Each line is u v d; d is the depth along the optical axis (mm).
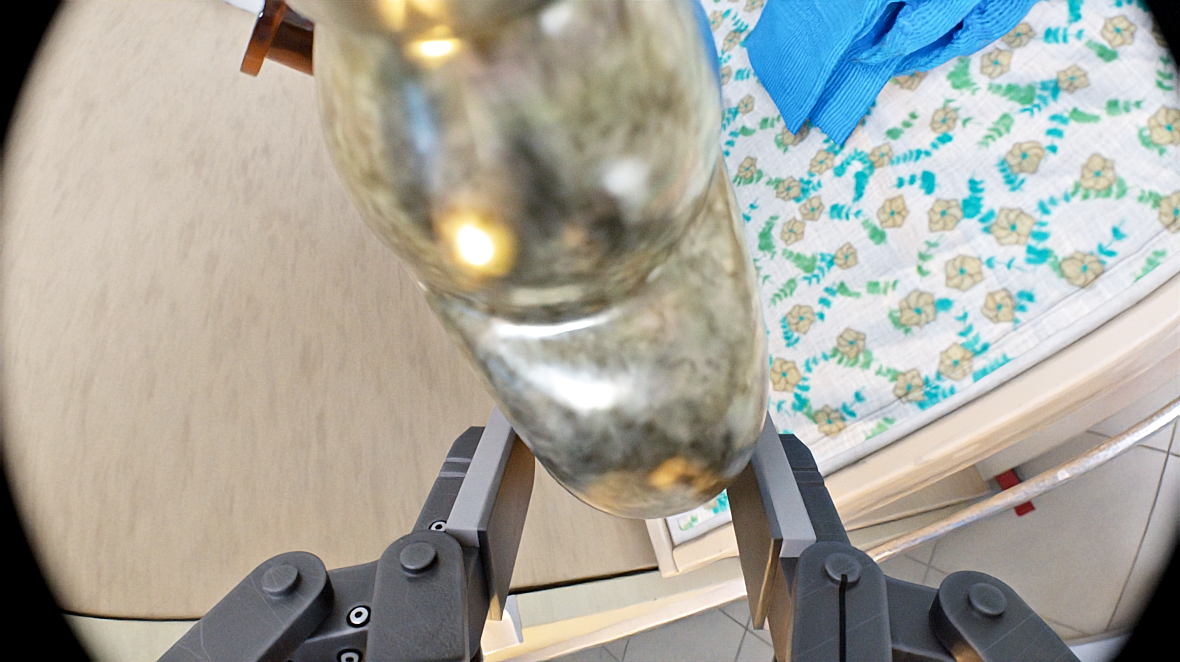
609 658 1379
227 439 207
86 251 206
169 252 233
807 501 90
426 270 51
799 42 266
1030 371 188
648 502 65
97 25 266
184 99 285
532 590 287
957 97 229
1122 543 675
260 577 70
